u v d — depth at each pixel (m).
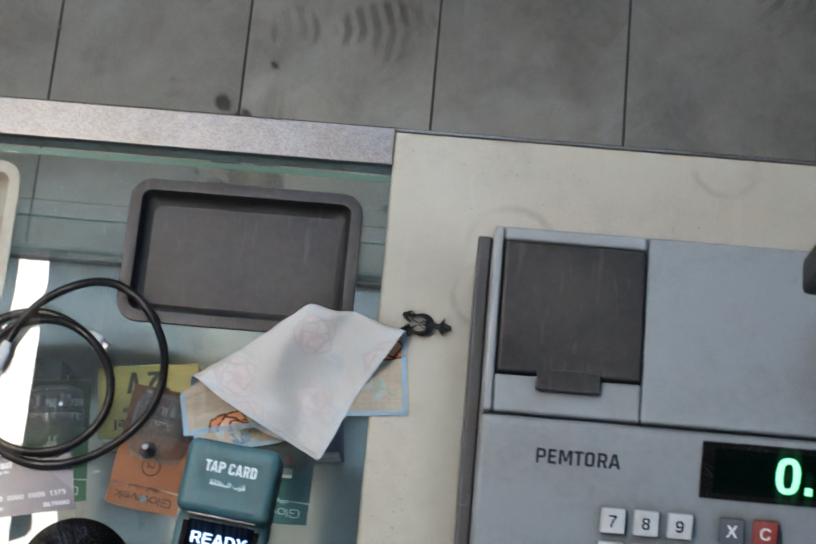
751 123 2.599
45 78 2.625
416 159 1.576
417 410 1.509
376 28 2.646
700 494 1.295
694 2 2.656
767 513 1.296
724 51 2.632
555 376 1.302
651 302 1.324
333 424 1.505
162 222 1.557
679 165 1.573
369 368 1.511
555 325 1.315
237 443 1.501
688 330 1.318
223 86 2.620
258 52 2.636
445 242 1.553
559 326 1.315
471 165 1.574
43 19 2.653
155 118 1.588
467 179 1.570
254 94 2.616
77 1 2.661
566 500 1.300
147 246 1.549
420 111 2.607
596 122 2.600
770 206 1.561
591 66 2.626
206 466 1.446
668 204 1.563
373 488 1.490
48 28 2.649
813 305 1.323
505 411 1.303
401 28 2.646
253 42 2.640
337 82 2.621
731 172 1.571
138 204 1.545
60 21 2.652
